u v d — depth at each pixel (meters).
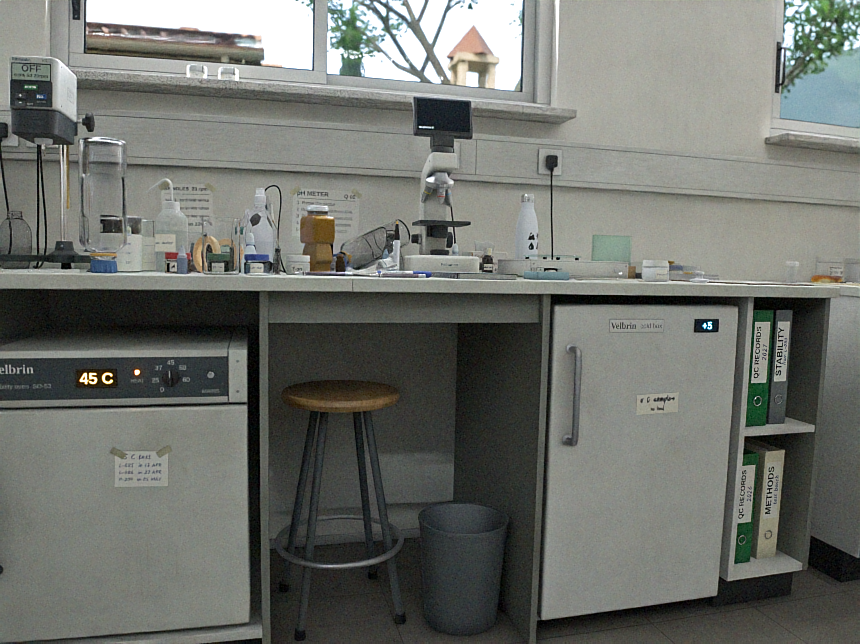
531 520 1.617
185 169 1.996
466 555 1.627
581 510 1.627
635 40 2.331
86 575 1.349
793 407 1.872
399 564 2.068
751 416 1.768
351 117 2.107
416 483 2.220
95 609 1.359
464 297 1.522
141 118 1.911
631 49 2.331
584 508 1.629
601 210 2.356
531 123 2.261
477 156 2.177
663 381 1.653
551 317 1.580
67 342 1.445
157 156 1.932
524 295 1.559
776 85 2.552
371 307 1.470
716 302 1.817
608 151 2.294
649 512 1.678
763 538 1.855
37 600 1.328
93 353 1.329
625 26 2.317
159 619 1.394
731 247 2.508
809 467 1.812
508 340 1.766
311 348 2.091
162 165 1.961
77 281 1.269
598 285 1.550
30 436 1.298
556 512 1.610
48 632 1.339
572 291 1.535
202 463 1.389
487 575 1.656
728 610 1.802
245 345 1.469
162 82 1.848
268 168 2.015
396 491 2.204
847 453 1.950
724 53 2.428
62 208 1.714
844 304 1.964
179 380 1.376
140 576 1.377
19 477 1.300
